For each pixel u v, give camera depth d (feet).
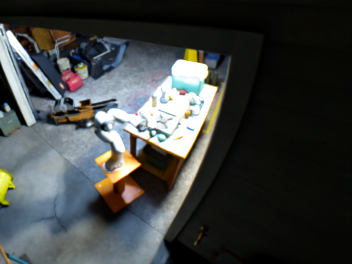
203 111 5.311
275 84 1.250
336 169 0.777
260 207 1.528
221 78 9.691
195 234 2.856
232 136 1.694
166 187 5.500
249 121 1.556
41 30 21.659
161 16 2.166
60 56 20.070
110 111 4.724
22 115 11.015
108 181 6.554
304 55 0.970
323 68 0.845
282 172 1.256
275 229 1.335
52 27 4.129
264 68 1.311
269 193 1.414
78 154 8.347
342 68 0.719
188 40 1.873
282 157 1.262
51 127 10.623
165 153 5.601
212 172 2.055
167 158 5.414
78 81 13.638
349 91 0.693
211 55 10.907
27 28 22.088
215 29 1.573
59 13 3.916
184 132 4.901
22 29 21.718
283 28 1.075
